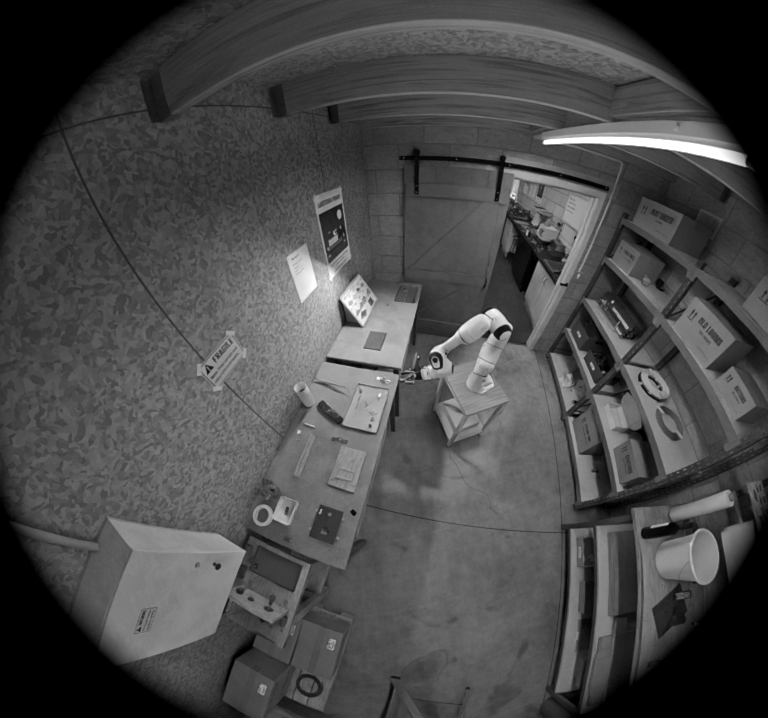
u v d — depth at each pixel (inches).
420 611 44.29
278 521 35.52
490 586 46.99
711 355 23.41
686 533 21.37
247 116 21.46
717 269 25.75
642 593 18.02
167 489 21.08
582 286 76.90
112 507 13.34
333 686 27.93
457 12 5.22
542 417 84.06
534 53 11.81
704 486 23.73
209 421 28.85
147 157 12.52
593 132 20.04
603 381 59.78
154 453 19.81
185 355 24.09
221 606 19.98
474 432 77.21
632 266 48.68
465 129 50.62
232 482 33.68
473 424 75.62
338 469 43.55
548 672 23.91
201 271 24.22
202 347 26.63
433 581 50.18
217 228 24.74
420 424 87.01
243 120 21.23
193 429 25.97
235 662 21.56
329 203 51.42
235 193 25.57
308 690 24.46
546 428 80.53
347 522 36.98
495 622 39.16
